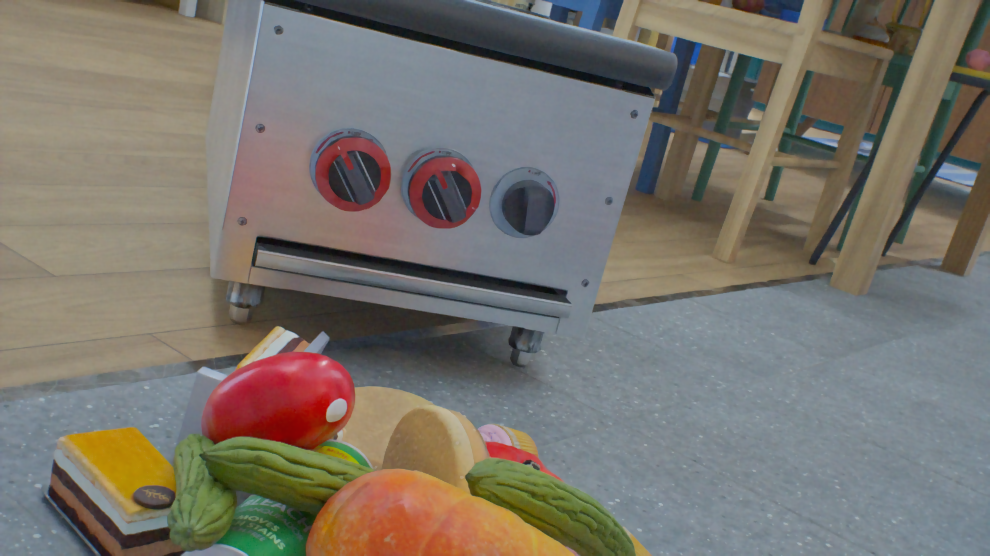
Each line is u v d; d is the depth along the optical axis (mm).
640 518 972
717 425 1252
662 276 1909
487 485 645
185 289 1242
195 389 852
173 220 1489
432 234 1130
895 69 2550
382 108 1076
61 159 1646
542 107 1113
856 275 2165
